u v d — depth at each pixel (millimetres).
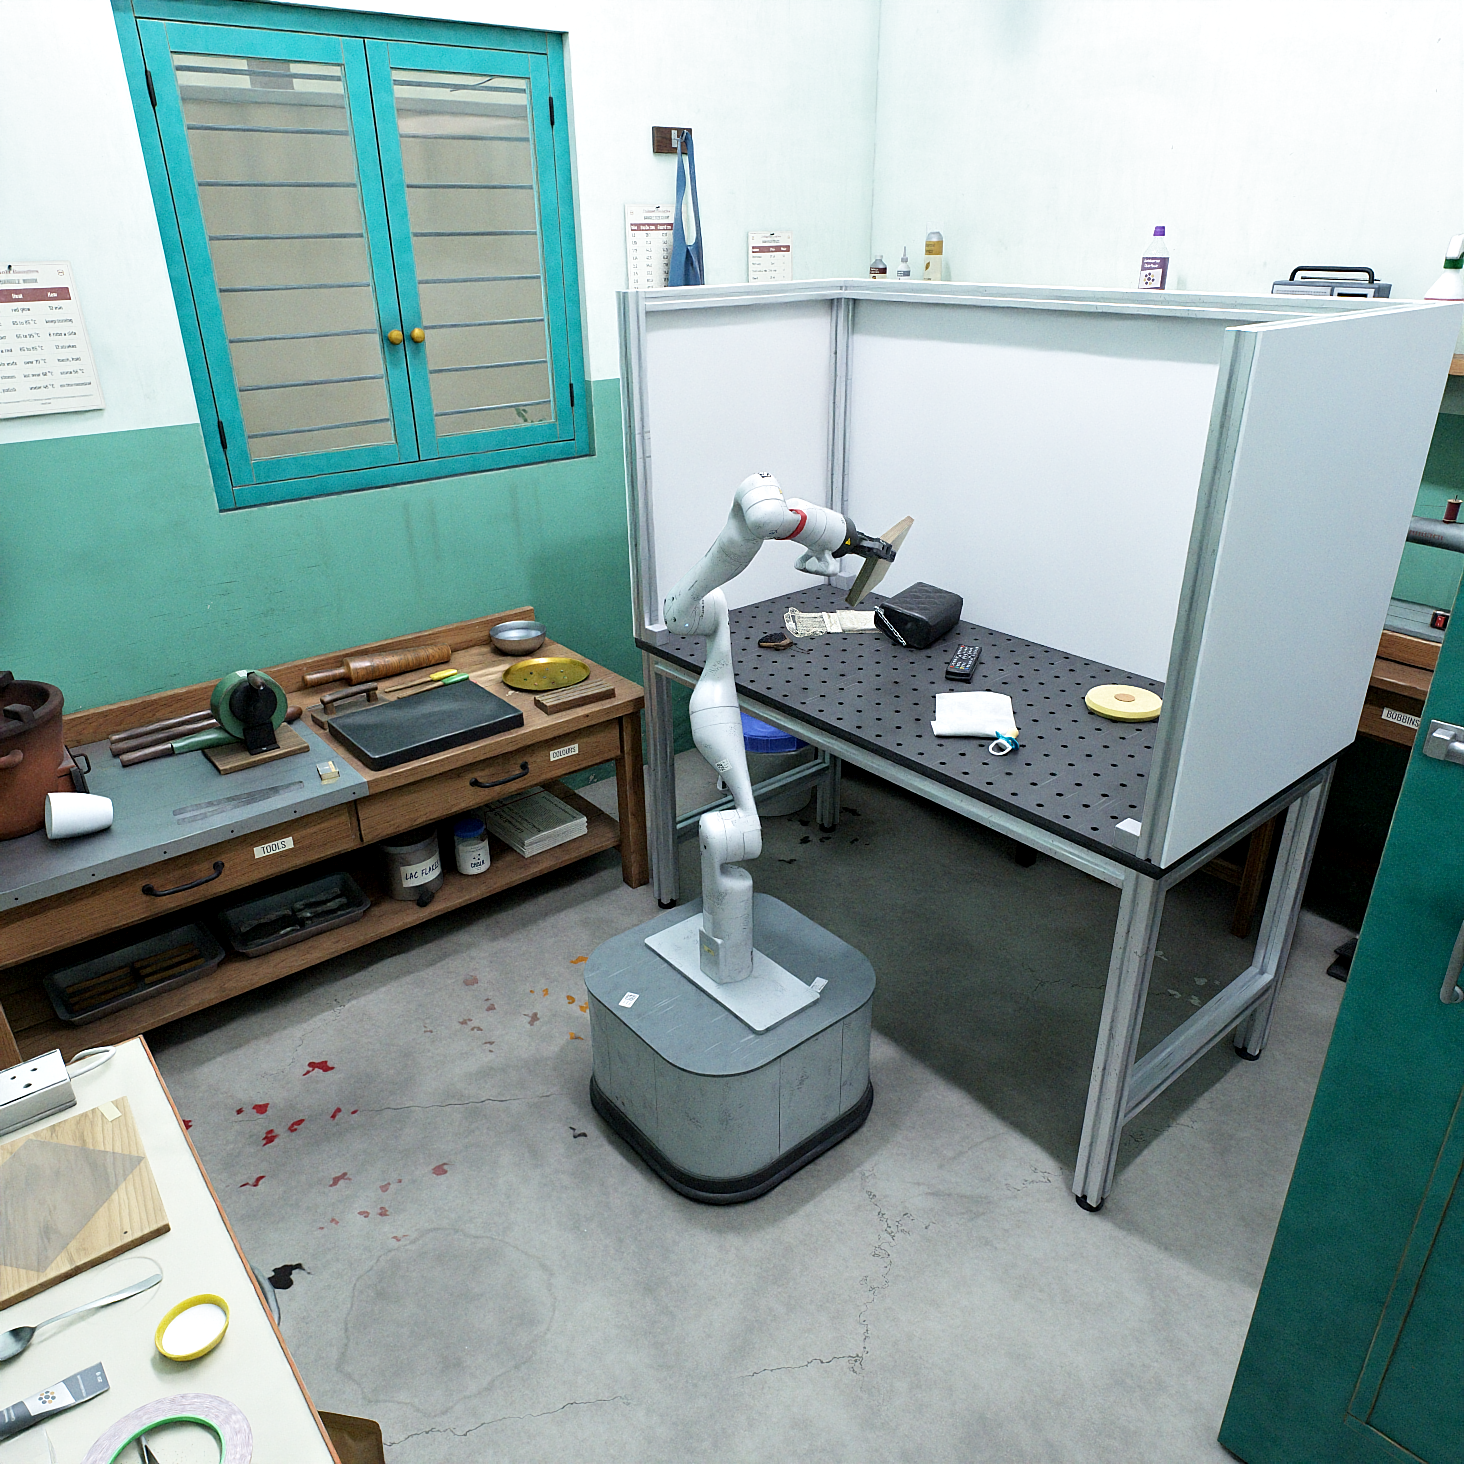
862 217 3339
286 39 2266
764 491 1719
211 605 2509
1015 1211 1915
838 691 2189
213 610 2515
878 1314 1737
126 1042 1215
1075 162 2800
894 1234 1874
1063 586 2330
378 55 2384
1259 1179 1973
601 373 2948
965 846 3032
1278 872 2078
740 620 2586
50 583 2291
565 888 2862
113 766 2307
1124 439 2128
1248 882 2574
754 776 3136
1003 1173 1991
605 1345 1694
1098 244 2812
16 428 2167
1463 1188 1175
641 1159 2030
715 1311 1745
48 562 2276
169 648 2482
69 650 2355
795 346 2523
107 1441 796
